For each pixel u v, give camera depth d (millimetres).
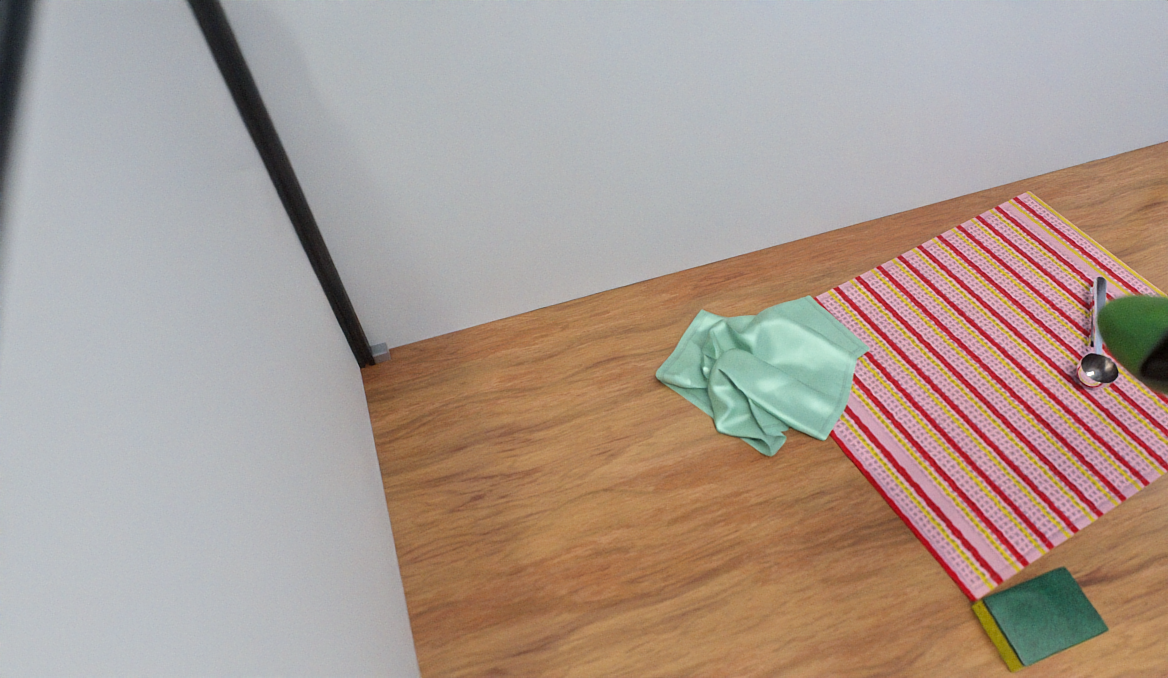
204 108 529
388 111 717
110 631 224
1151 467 875
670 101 820
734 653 759
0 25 220
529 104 763
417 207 817
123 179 338
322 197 767
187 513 304
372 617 602
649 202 930
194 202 439
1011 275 1046
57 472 221
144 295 324
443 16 664
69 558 214
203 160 486
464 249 887
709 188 946
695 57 786
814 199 1032
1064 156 1152
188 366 353
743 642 765
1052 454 885
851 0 796
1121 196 1141
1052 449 889
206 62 578
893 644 764
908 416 915
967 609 784
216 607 306
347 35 649
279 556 408
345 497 632
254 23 616
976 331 990
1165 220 1112
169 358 332
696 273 1053
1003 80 973
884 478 867
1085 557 816
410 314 942
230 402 399
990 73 954
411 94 712
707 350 959
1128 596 792
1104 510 844
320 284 830
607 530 835
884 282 1039
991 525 834
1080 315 1005
